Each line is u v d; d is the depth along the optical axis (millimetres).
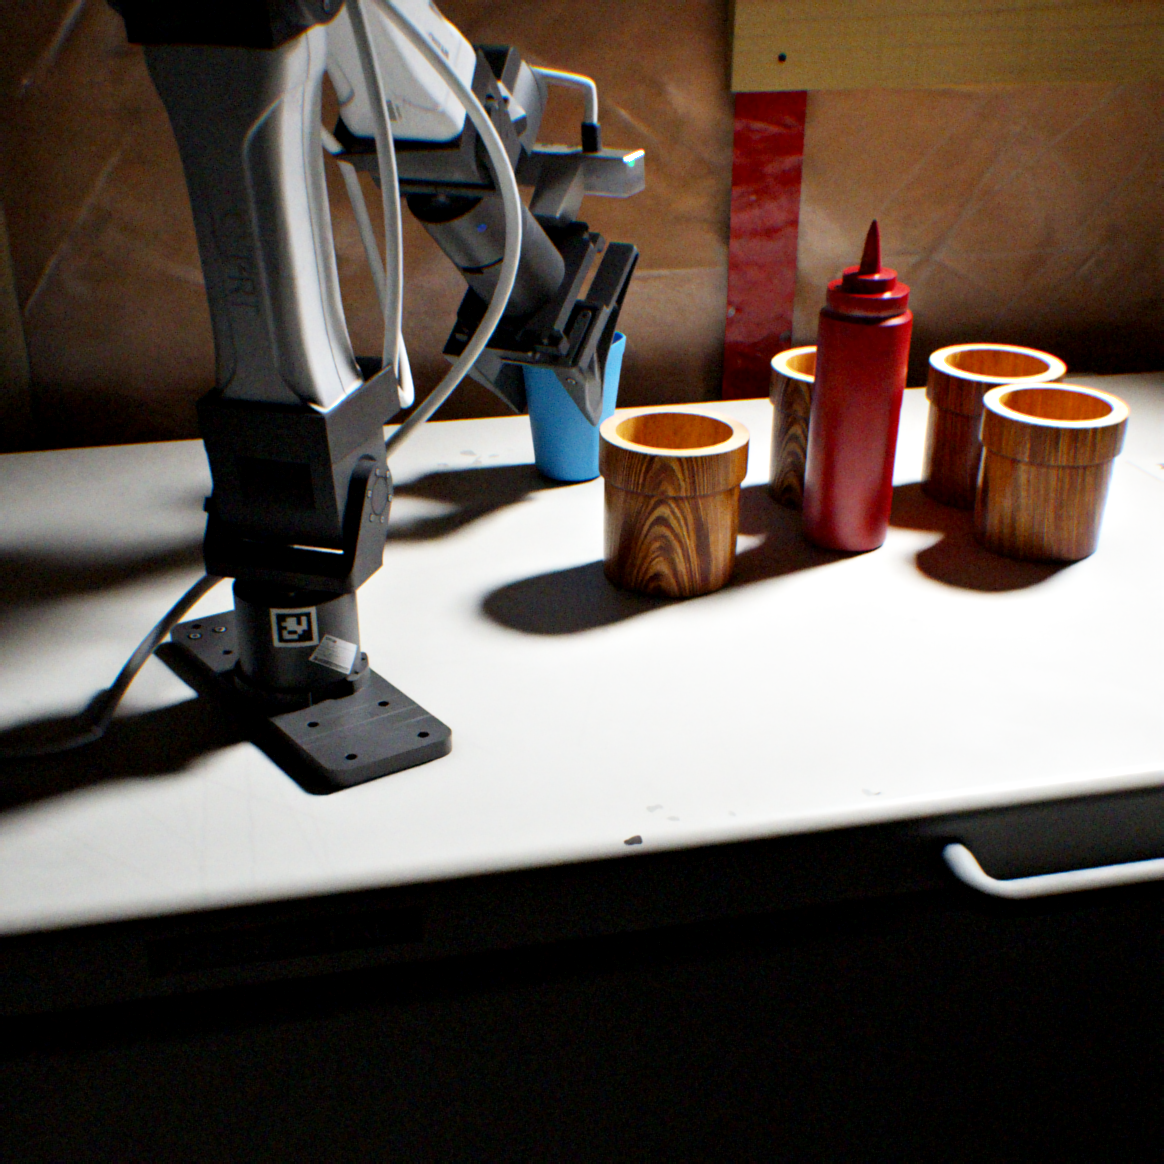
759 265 1378
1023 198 1408
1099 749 838
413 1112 820
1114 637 952
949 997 868
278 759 824
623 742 841
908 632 955
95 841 758
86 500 1127
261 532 832
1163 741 846
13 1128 765
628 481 958
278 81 683
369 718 840
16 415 1300
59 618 964
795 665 918
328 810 783
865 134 1353
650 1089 851
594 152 1060
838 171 1364
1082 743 844
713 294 1389
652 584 989
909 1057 885
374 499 826
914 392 1346
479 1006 794
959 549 1062
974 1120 925
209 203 725
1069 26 1317
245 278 743
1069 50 1327
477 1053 810
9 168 1220
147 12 673
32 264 1253
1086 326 1500
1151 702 883
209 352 1306
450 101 858
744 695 886
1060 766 823
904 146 1363
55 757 824
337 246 1289
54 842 757
